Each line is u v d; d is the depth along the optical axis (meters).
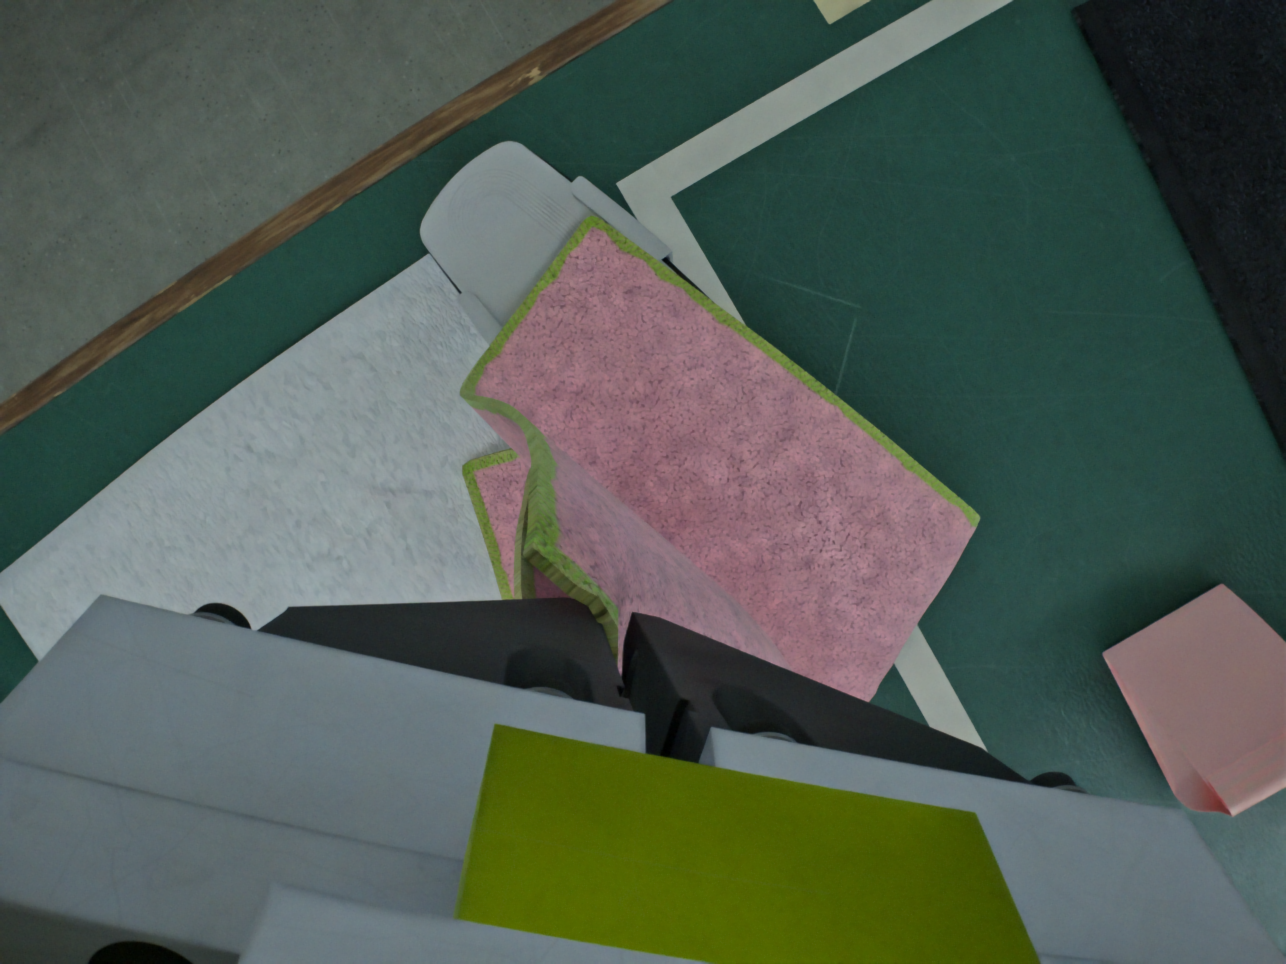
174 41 1.073
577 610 0.136
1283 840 0.330
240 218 1.087
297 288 0.333
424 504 0.335
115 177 1.091
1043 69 0.313
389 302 0.329
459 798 0.067
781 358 0.303
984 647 0.330
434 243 0.308
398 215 0.329
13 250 1.105
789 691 0.112
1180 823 0.084
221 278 0.334
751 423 0.302
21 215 1.101
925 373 0.323
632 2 0.318
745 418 0.302
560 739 0.057
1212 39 0.305
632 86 0.321
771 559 0.307
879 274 0.322
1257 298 0.311
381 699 0.074
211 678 0.071
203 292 0.335
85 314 1.107
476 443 0.332
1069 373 0.321
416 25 1.057
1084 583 0.326
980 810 0.080
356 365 0.332
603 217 0.304
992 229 0.318
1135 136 0.311
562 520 0.137
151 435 0.340
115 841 0.055
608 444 0.305
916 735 0.103
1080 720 0.330
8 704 0.063
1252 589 0.323
